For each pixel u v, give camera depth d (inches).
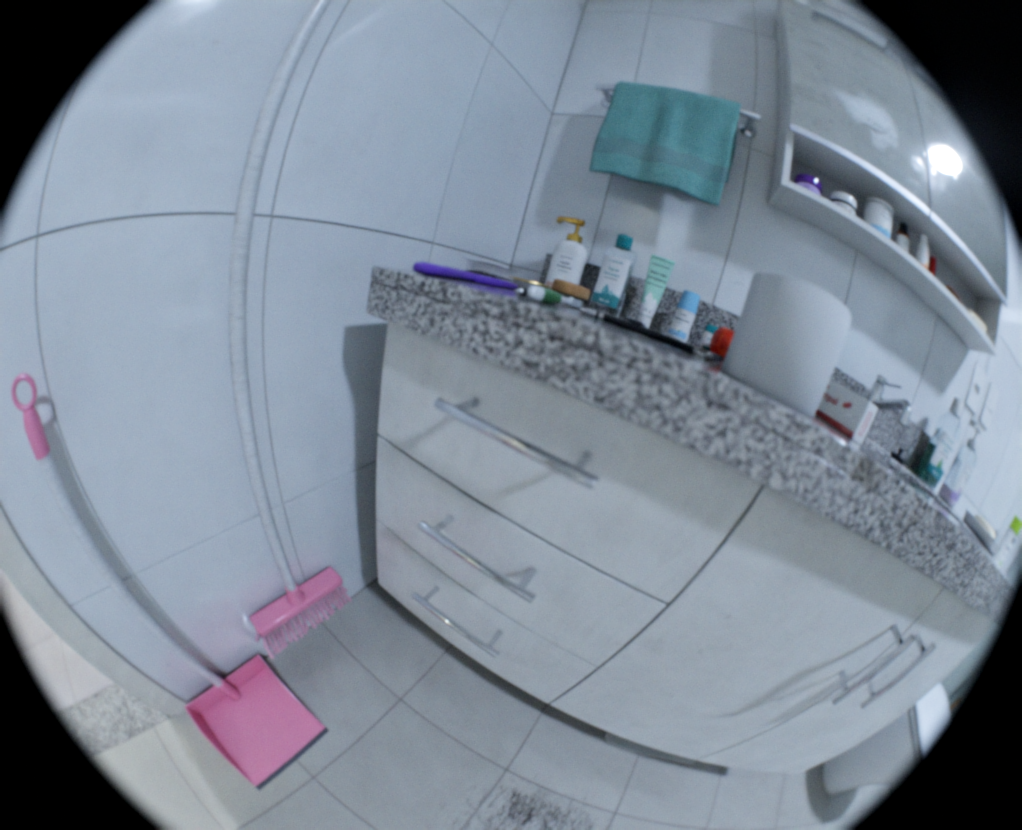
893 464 11.55
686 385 7.95
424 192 17.28
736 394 7.25
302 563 20.72
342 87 8.94
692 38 12.48
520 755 17.33
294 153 9.47
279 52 5.23
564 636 14.00
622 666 12.61
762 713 8.54
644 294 22.11
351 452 21.97
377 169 13.68
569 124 22.54
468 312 10.98
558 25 15.34
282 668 18.46
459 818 10.73
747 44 9.78
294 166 9.88
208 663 12.52
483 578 15.77
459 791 13.23
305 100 8.06
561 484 11.83
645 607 11.18
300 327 14.64
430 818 10.25
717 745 10.36
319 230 12.94
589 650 13.42
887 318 12.75
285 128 8.30
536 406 11.54
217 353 10.91
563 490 11.85
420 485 16.24
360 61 8.48
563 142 23.51
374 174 13.73
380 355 20.86
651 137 17.27
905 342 11.92
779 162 13.09
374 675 21.68
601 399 9.36
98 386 5.61
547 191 25.95
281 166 9.42
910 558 3.97
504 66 15.26
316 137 9.82
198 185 6.60
